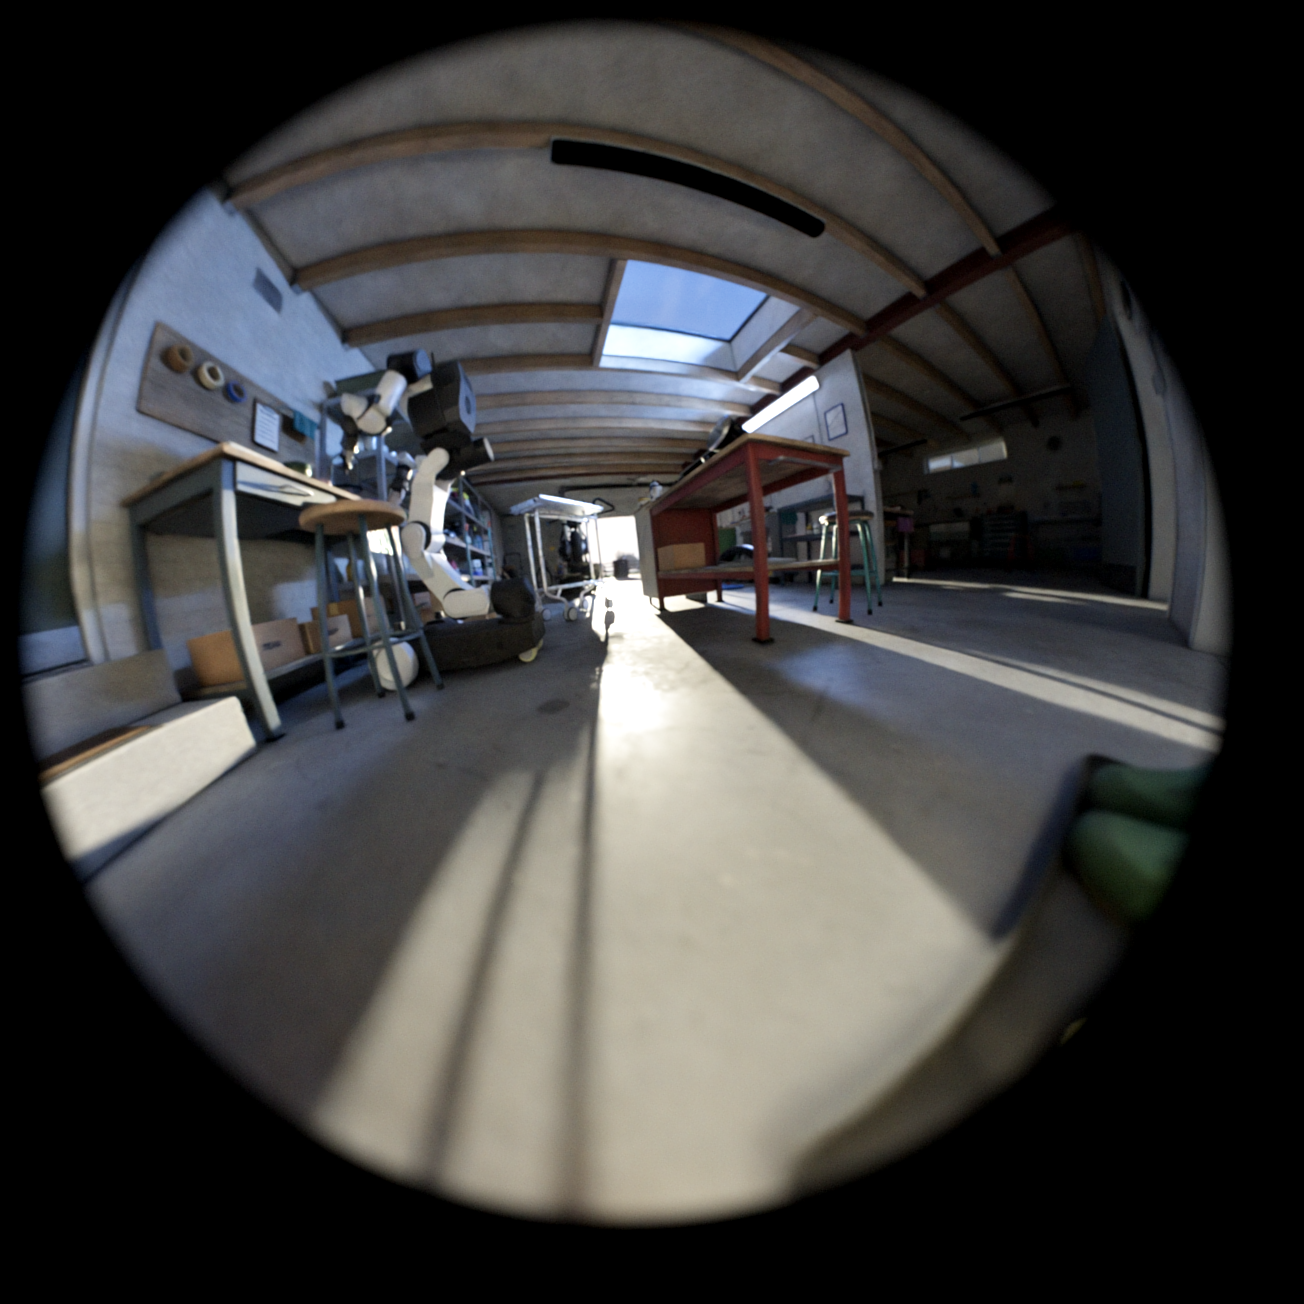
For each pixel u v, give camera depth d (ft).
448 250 2.933
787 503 10.597
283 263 1.762
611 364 7.580
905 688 1.764
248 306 1.583
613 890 0.814
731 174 2.003
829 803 1.017
